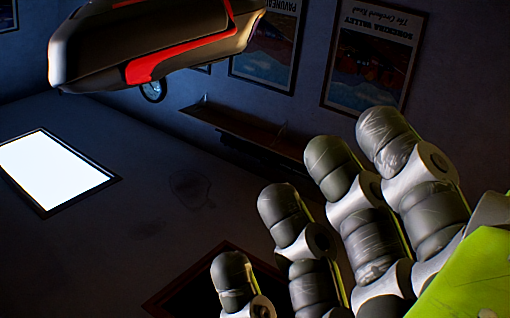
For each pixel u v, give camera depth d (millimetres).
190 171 3081
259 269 2227
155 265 2170
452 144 2110
